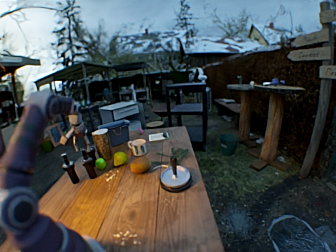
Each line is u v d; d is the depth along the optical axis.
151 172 0.612
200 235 0.314
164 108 3.406
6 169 0.125
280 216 0.908
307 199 0.966
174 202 0.439
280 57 1.721
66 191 0.486
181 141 0.894
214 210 1.137
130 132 1.130
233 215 1.045
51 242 0.144
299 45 1.125
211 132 2.894
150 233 0.331
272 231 0.806
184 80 7.902
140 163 0.576
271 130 1.503
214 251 0.264
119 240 0.307
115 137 0.883
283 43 1.557
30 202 0.136
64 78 5.811
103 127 0.909
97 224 0.353
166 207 0.421
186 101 4.519
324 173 1.087
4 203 0.101
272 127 1.485
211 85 5.957
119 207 0.425
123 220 0.374
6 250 0.187
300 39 1.082
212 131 2.941
